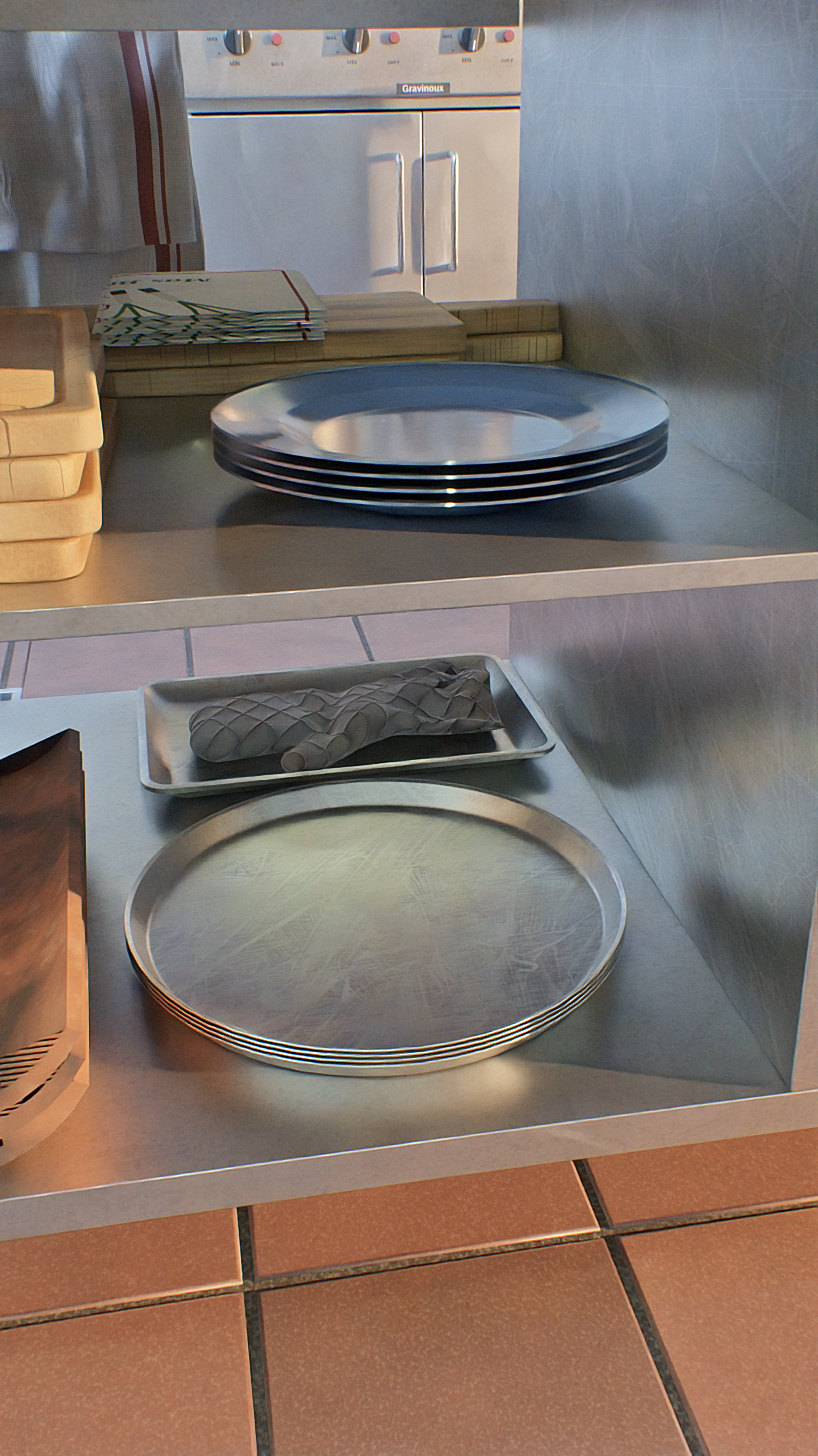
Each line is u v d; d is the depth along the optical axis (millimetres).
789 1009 837
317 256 2382
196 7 1180
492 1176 1023
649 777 1055
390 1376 870
